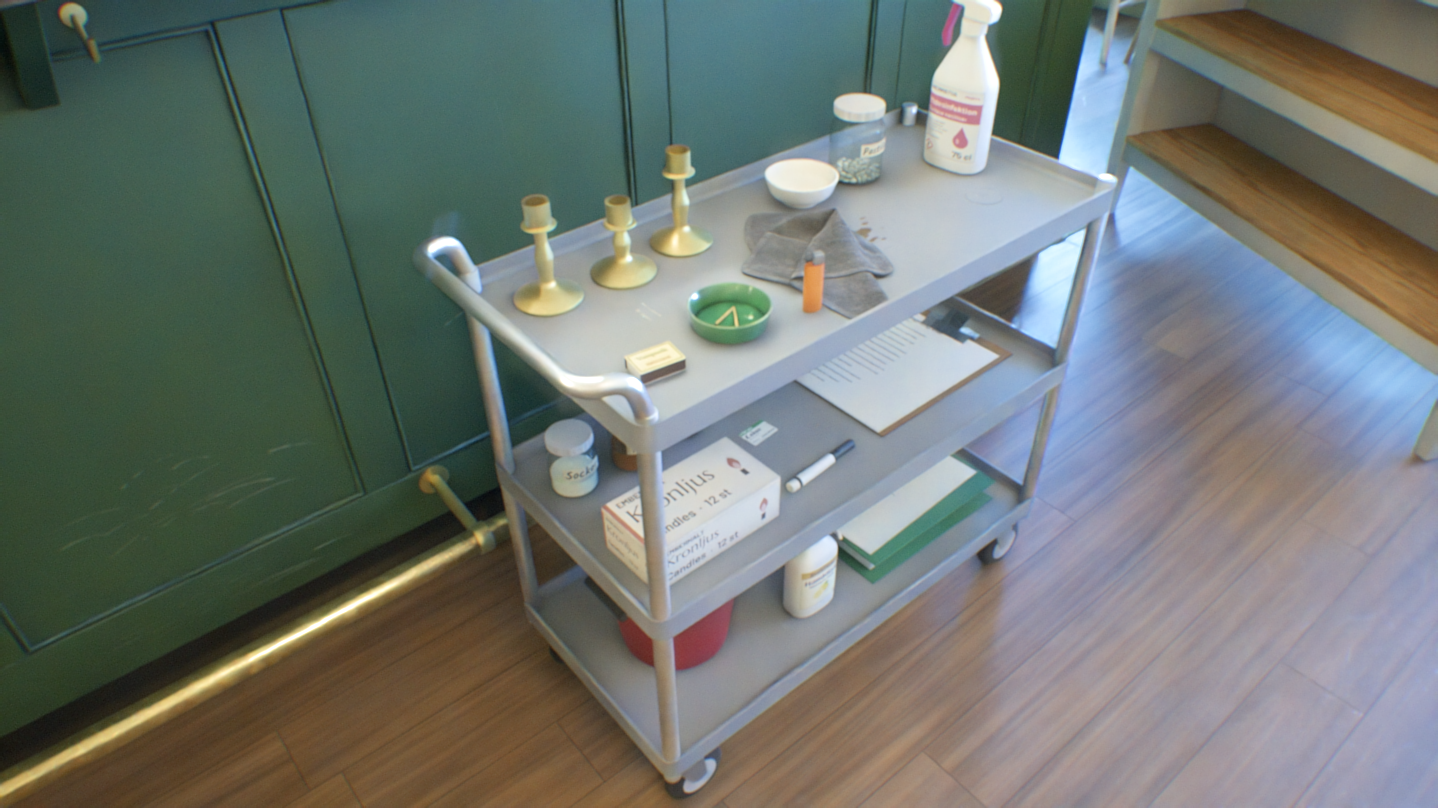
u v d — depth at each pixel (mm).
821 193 1345
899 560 1653
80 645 1443
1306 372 2311
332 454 1577
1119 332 2452
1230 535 1899
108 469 1352
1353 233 2314
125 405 1325
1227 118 2779
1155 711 1592
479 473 1795
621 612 1361
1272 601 1769
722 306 1170
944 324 1662
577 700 1621
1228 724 1572
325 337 1462
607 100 1594
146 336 1299
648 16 1560
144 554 1447
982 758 1530
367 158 1379
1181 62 2524
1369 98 2128
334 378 1505
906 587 1610
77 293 1220
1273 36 2457
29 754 1479
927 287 1177
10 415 1237
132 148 1183
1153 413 2197
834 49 1876
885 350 1615
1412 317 2030
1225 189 2503
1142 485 2013
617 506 1238
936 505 1696
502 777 1513
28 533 1322
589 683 1462
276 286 1382
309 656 1698
